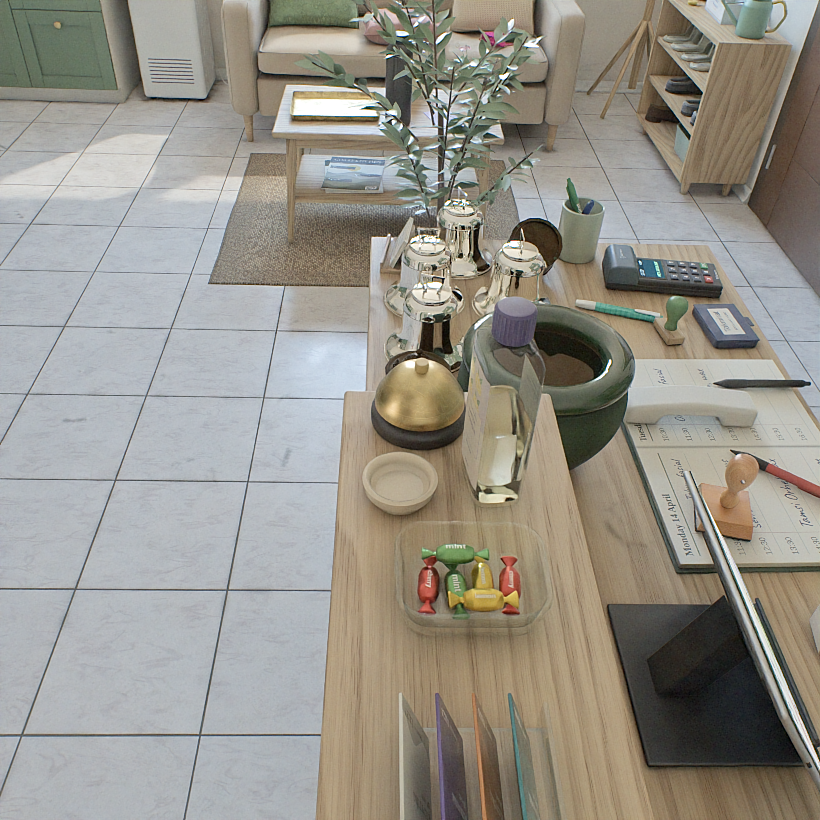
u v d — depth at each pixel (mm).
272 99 3395
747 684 744
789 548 870
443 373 620
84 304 2522
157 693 1520
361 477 597
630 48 3847
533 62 1429
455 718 453
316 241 2882
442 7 3598
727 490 870
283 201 3115
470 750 439
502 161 3495
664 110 3663
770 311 2648
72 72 3713
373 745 439
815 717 730
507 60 1400
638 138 3776
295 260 2772
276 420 2134
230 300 2572
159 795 1376
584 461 888
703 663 695
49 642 1595
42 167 3279
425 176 1432
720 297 1286
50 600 1671
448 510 574
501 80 1400
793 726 560
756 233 3075
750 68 2944
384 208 3103
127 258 2749
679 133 3363
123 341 2380
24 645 1588
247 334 2432
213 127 3677
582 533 563
